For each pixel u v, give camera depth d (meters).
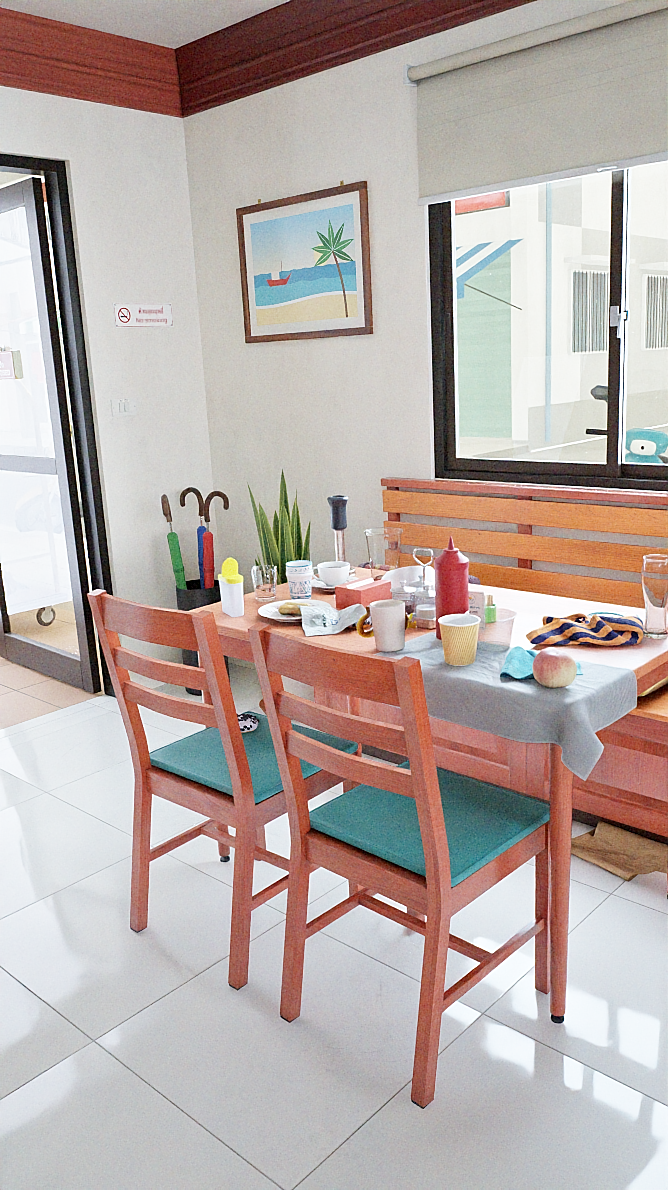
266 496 4.102
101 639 2.225
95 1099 1.851
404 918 2.072
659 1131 1.703
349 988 2.145
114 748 3.584
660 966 2.160
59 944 2.367
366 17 3.192
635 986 2.097
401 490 3.581
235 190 3.824
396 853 1.842
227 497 3.958
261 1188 1.630
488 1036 1.969
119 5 3.276
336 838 1.950
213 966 2.249
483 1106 1.785
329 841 1.952
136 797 2.365
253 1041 1.991
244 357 4.004
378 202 3.359
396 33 3.134
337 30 3.285
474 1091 1.823
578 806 2.769
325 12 3.284
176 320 4.057
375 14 3.165
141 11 3.344
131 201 3.813
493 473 3.308
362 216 3.396
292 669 1.770
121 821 3.000
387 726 1.664
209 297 4.070
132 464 3.992
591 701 1.786
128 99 3.719
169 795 2.299
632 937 2.273
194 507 4.271
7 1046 2.011
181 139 3.948
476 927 2.348
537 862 2.020
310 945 2.311
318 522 3.920
